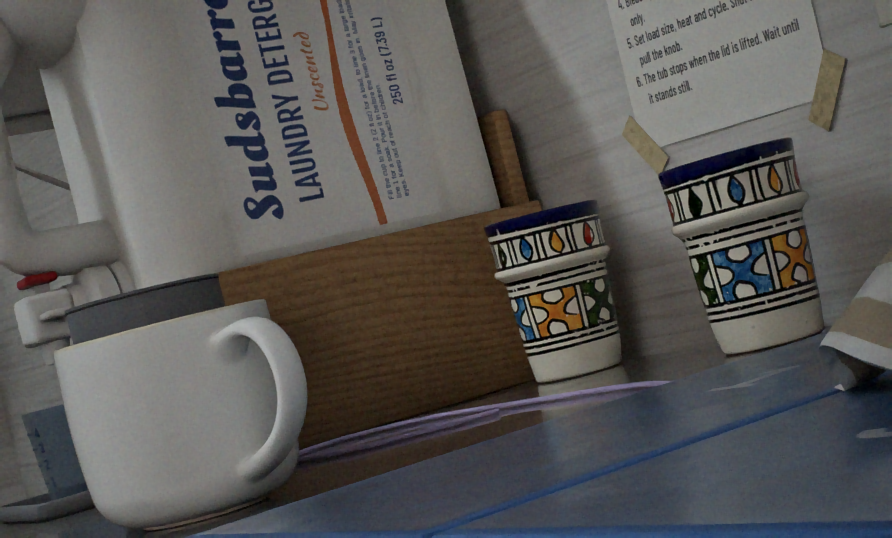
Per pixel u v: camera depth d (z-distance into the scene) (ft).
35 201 7.506
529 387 3.704
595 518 1.430
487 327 3.909
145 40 3.654
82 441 2.570
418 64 4.006
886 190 3.203
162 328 2.506
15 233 3.620
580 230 3.634
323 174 3.831
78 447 2.592
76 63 3.716
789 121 3.386
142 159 3.634
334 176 3.845
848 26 3.200
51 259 3.653
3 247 3.615
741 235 3.071
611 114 3.871
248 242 3.702
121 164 3.646
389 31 3.993
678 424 1.984
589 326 3.635
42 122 6.404
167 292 2.948
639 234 3.873
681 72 3.627
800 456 1.484
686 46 3.597
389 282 3.789
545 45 4.033
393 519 1.776
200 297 2.991
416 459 2.680
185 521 2.571
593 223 3.669
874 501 1.183
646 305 3.905
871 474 1.297
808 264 3.115
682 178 3.104
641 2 3.693
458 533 1.557
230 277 3.585
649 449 1.814
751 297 3.077
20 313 3.647
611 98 3.859
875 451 1.405
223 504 2.544
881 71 3.153
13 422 8.511
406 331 3.793
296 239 3.765
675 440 1.835
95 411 2.531
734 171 3.056
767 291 3.071
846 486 1.272
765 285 3.070
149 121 3.639
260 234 3.720
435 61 4.033
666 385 2.556
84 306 2.957
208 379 2.518
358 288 3.745
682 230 3.132
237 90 3.755
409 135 3.970
